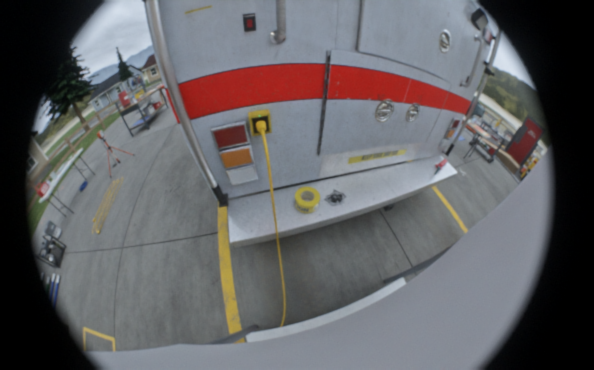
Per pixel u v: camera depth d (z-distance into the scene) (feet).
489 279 0.215
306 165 3.177
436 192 5.489
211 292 3.413
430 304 0.403
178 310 2.945
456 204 4.993
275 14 1.164
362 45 1.570
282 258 4.120
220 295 3.385
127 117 15.927
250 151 2.477
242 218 3.016
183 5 0.769
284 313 3.136
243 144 2.419
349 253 4.144
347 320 0.872
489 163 7.441
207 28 1.088
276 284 3.653
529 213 0.210
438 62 1.767
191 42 1.145
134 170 6.823
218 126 2.042
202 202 5.357
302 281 3.700
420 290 0.673
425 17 1.102
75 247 3.255
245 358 0.522
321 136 2.698
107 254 3.549
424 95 2.370
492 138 12.315
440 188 5.641
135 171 6.754
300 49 1.567
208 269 3.827
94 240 3.783
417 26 1.263
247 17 1.114
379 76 1.980
